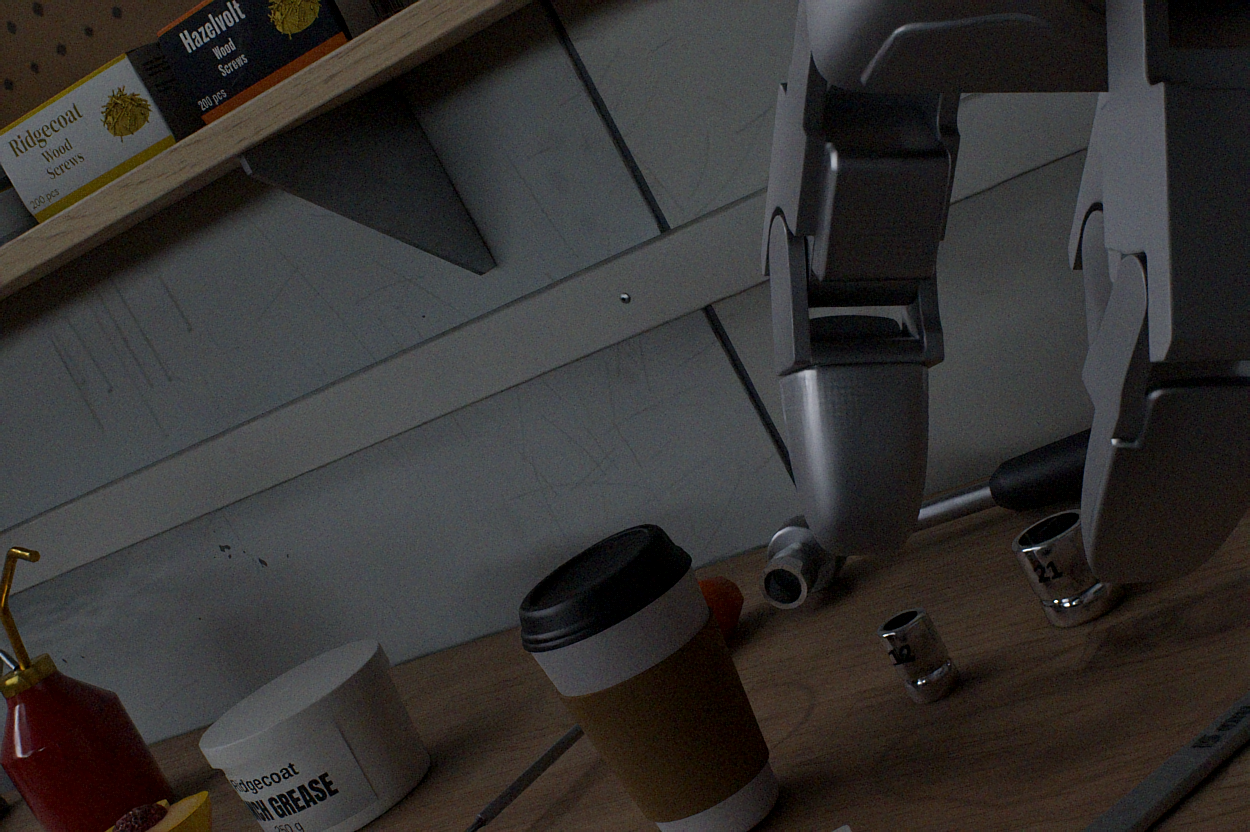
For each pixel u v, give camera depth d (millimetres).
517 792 853
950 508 913
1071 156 923
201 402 1238
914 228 339
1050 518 774
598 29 1007
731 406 1063
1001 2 291
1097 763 644
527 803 879
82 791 1155
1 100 1178
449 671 1158
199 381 1232
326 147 1018
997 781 668
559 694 727
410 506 1195
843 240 338
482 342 1091
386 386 1135
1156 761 625
